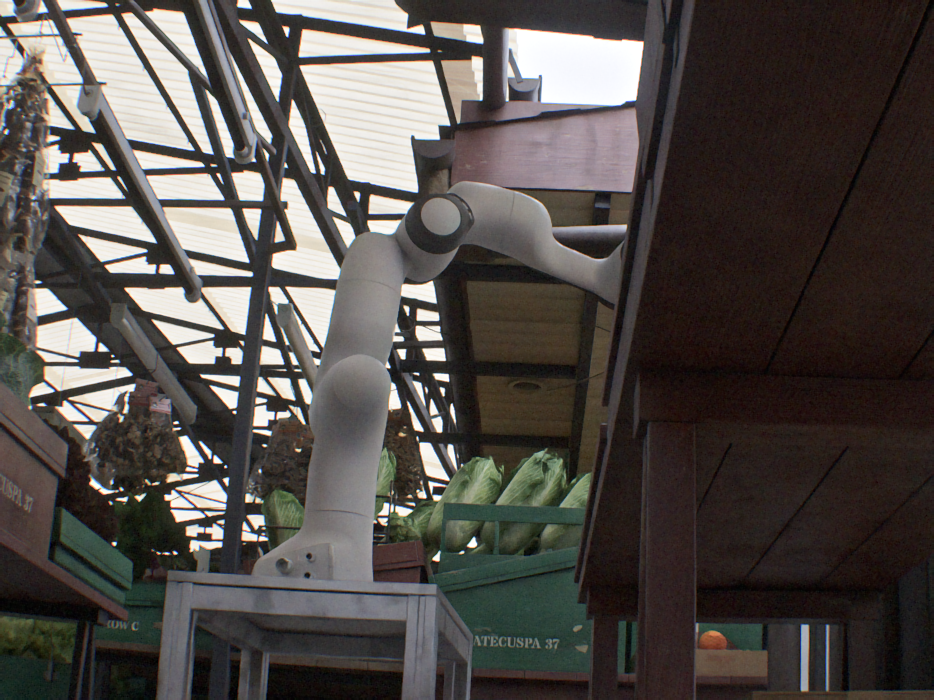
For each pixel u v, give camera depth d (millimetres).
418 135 5230
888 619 2662
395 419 5726
